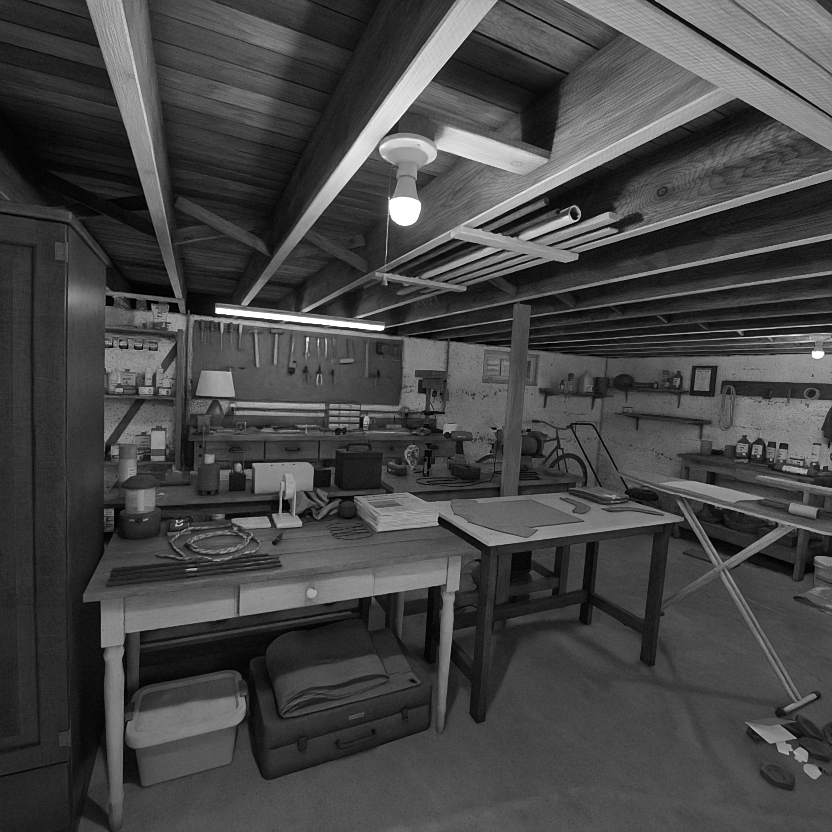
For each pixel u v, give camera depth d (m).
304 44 0.888
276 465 2.116
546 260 1.613
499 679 2.190
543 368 5.582
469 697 2.051
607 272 1.847
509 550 1.887
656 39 0.542
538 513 2.197
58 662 1.221
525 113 1.054
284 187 1.598
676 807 1.540
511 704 2.019
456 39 0.591
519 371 2.530
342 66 0.948
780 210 1.288
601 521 2.138
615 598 3.125
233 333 4.017
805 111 0.655
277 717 1.593
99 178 1.596
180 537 1.674
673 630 2.734
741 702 2.103
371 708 1.712
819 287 1.855
